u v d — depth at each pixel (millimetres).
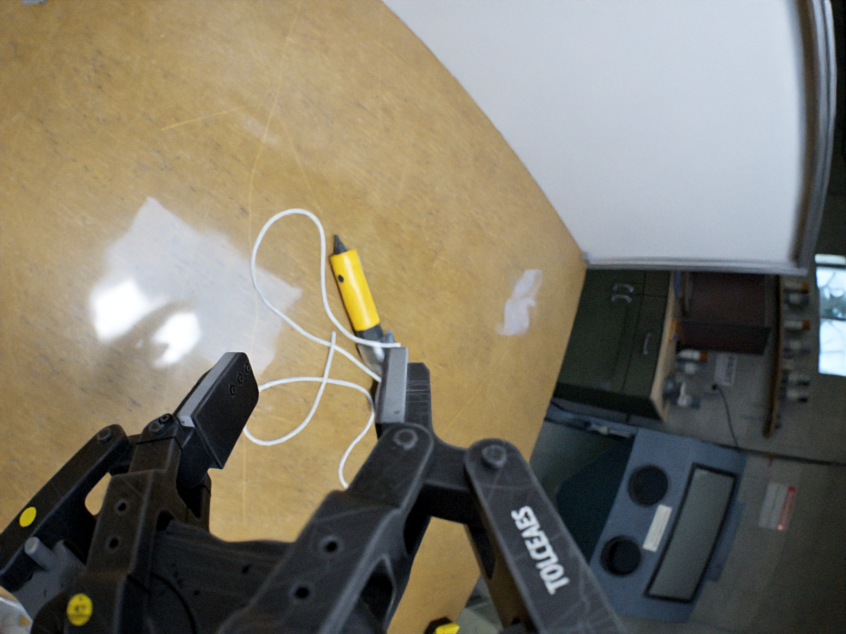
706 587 1153
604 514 1341
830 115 266
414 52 568
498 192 757
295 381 478
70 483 51
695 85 418
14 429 209
